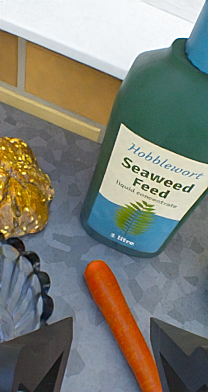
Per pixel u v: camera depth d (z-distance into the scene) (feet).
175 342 0.406
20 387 0.333
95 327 1.051
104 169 0.932
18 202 1.086
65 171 1.322
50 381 0.441
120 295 1.030
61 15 1.058
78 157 1.371
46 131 1.402
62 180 1.298
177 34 1.110
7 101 1.436
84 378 0.973
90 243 1.190
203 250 1.277
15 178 1.119
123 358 1.023
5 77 1.346
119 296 1.025
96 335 1.040
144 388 0.945
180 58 0.670
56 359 0.442
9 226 1.078
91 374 0.982
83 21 1.063
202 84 0.677
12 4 1.043
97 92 1.262
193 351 0.341
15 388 0.301
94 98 1.286
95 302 1.052
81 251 1.167
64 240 1.174
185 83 0.683
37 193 1.158
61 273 1.113
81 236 1.196
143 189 0.901
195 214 1.354
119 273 1.157
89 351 1.013
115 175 0.909
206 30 0.608
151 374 0.945
